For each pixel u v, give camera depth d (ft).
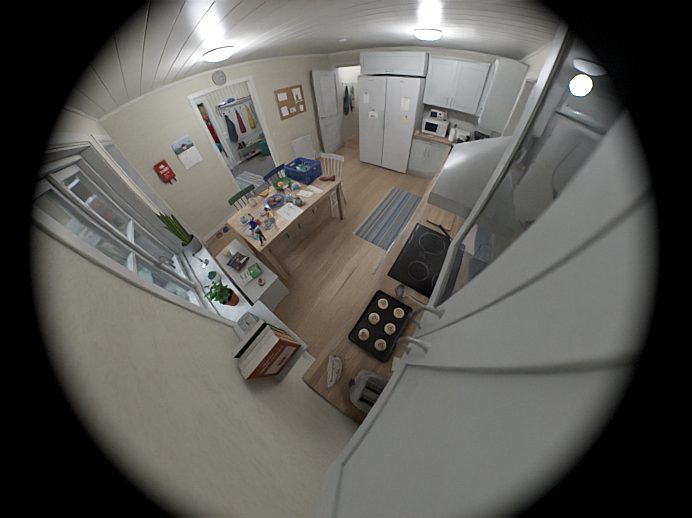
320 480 0.730
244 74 6.146
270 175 7.349
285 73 7.728
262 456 0.689
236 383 1.250
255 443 0.759
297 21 2.538
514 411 0.199
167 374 0.717
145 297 1.080
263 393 1.427
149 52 1.418
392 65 6.678
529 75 2.764
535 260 0.343
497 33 2.248
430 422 0.424
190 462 0.381
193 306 1.778
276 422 1.121
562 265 0.240
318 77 8.933
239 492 0.392
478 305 0.574
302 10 2.008
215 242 8.859
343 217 8.882
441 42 4.591
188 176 6.678
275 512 0.380
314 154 13.058
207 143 6.700
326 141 12.826
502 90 3.859
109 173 2.027
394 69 6.797
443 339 0.732
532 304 0.292
